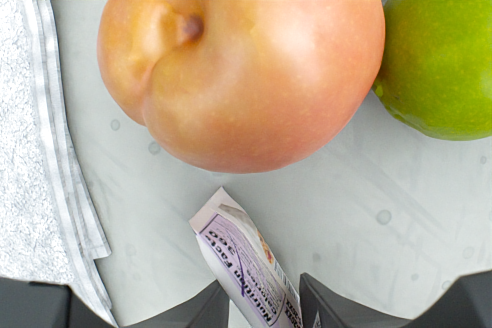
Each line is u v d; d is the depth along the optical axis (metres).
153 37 0.075
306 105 0.069
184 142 0.077
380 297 0.150
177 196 0.155
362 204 0.143
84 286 0.158
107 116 0.153
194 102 0.069
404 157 0.137
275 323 0.115
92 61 0.149
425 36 0.079
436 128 0.093
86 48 0.149
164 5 0.074
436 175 0.136
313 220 0.148
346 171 0.142
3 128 0.146
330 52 0.065
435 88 0.082
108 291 0.173
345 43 0.066
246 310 0.114
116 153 0.156
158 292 0.168
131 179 0.157
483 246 0.138
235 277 0.112
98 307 0.163
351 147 0.140
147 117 0.081
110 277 0.171
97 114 0.154
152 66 0.077
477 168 0.132
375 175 0.140
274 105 0.067
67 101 0.155
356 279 0.150
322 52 0.064
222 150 0.077
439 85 0.080
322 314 0.089
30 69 0.139
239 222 0.132
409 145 0.136
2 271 0.166
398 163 0.138
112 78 0.080
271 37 0.060
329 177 0.143
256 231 0.142
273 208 0.149
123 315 0.175
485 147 0.130
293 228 0.150
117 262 0.168
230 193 0.151
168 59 0.074
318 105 0.071
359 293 0.151
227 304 0.129
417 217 0.141
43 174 0.148
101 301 0.163
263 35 0.060
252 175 0.148
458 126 0.087
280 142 0.076
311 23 0.061
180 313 0.083
